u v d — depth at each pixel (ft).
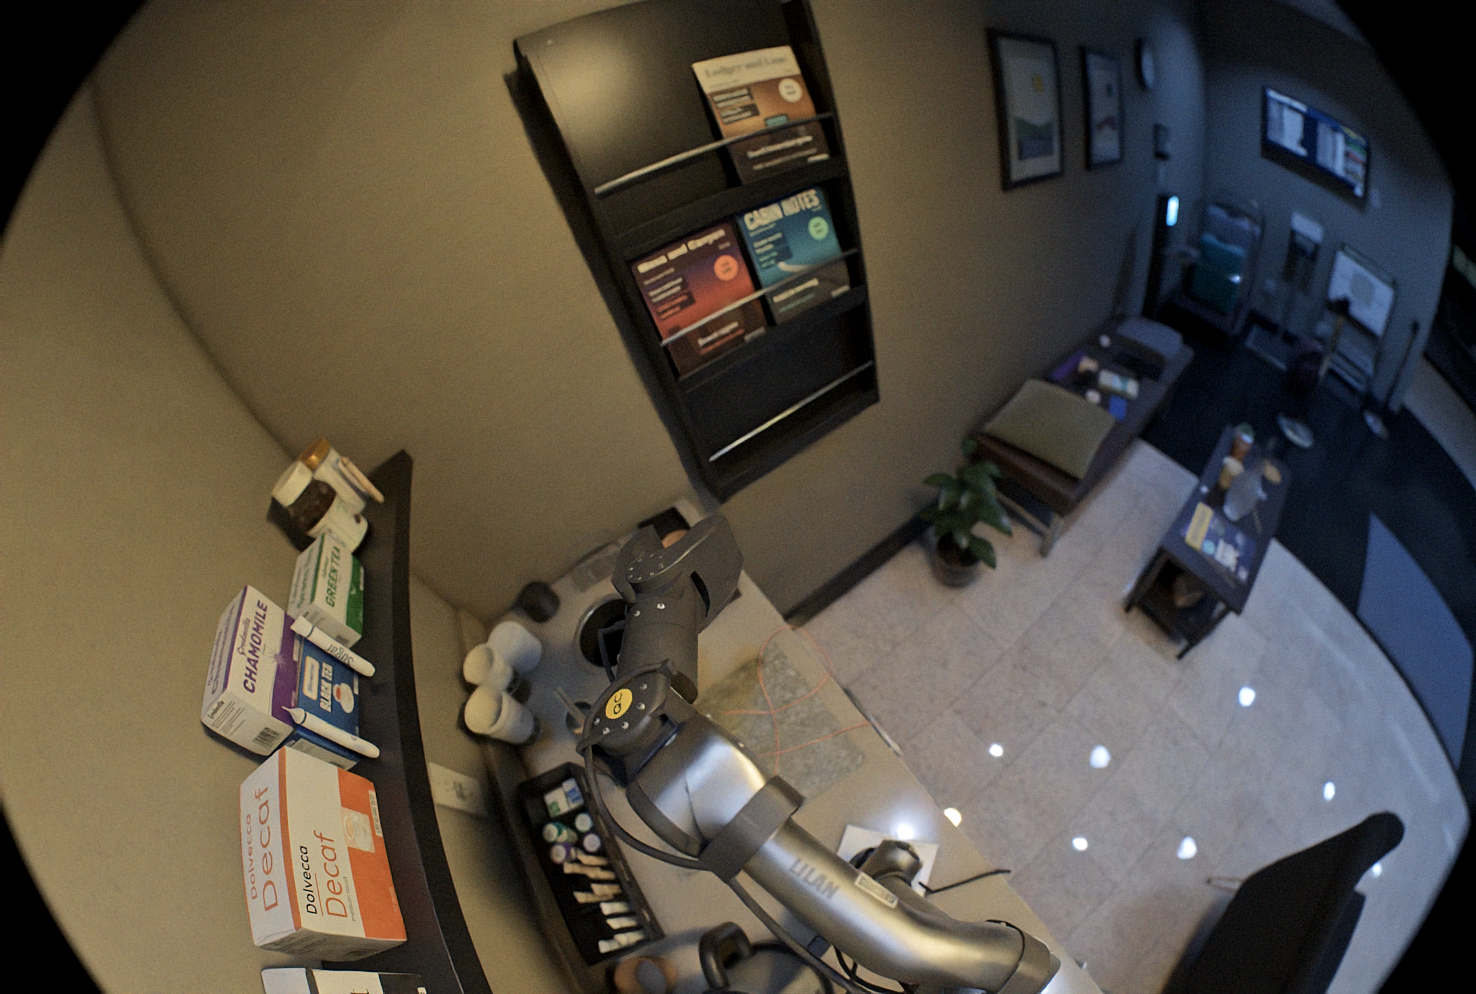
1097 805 3.625
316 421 2.001
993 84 2.731
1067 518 5.920
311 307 1.670
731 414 3.559
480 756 2.376
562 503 3.285
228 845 0.606
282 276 1.475
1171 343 5.299
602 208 2.040
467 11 1.158
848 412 3.883
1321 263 4.126
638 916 1.800
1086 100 3.191
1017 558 5.809
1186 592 3.981
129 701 0.493
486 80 1.486
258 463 1.661
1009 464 5.127
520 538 3.252
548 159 1.935
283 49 0.702
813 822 2.088
